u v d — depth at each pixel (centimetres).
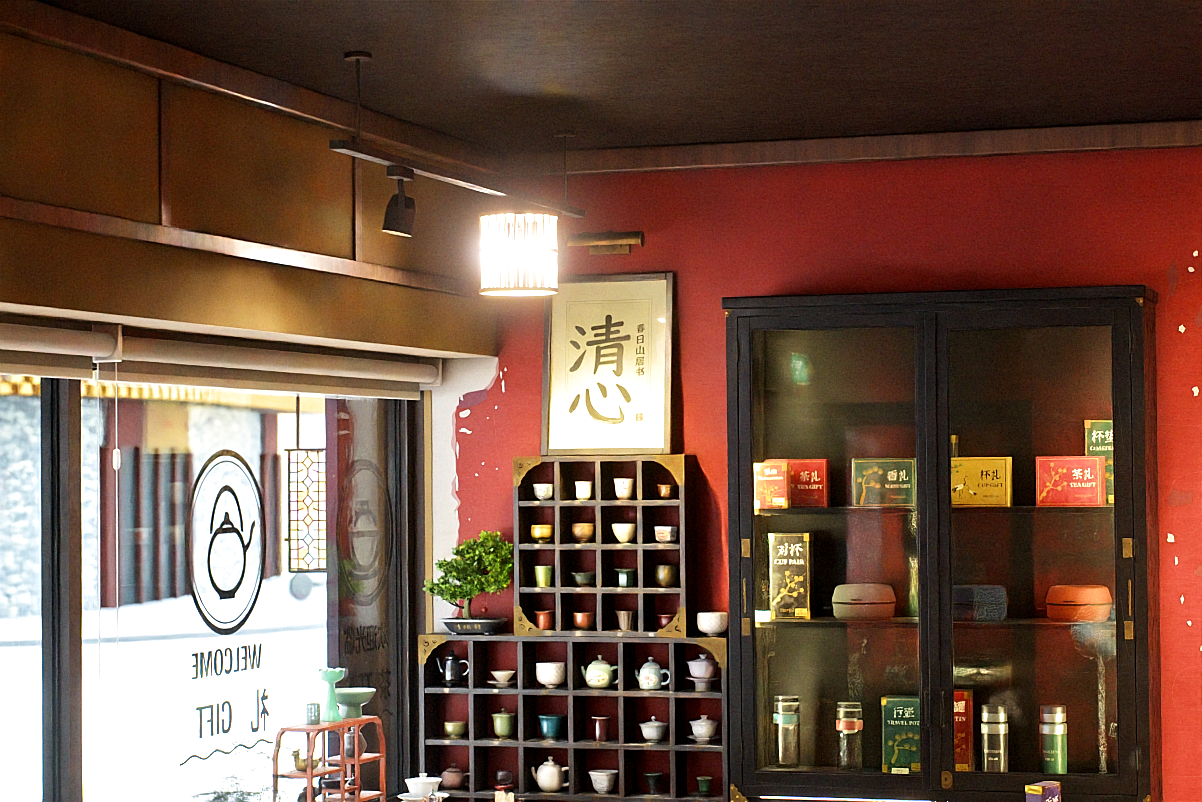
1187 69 604.8
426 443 759.4
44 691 570.1
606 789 732.1
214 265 581.0
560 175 747.2
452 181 623.0
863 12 524.7
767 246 730.2
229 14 519.9
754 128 702.4
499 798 702.0
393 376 723.7
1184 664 693.3
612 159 739.7
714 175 735.2
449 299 718.4
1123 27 545.7
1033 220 707.9
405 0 506.3
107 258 534.5
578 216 712.2
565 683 745.3
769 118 682.5
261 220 604.6
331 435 768.2
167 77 555.1
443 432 758.3
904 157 714.6
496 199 754.8
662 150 735.3
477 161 728.2
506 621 751.1
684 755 731.9
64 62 519.1
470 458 755.5
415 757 758.2
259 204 603.7
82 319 549.5
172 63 553.6
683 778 730.5
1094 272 702.7
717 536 732.7
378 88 622.3
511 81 613.2
